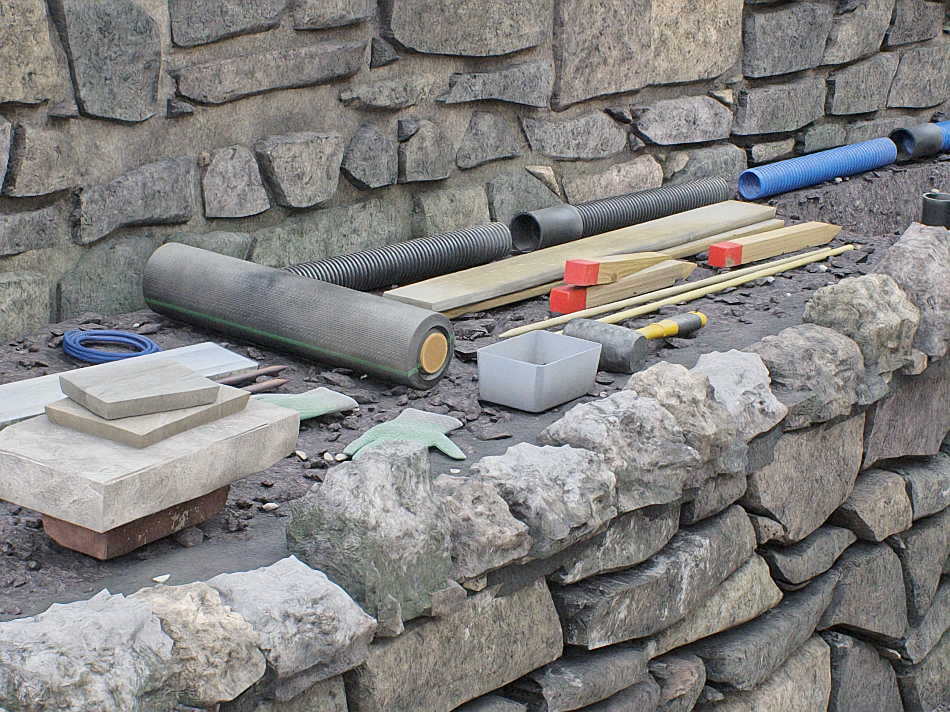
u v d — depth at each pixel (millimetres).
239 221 3819
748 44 4822
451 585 2728
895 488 3778
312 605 2548
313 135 3872
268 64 3767
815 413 3477
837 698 3726
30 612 2522
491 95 4195
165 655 2333
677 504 3196
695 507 3247
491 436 3153
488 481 2934
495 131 4237
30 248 3480
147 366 2790
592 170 4509
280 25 3795
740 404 3308
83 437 2671
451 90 4125
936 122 5485
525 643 2921
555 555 2952
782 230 4265
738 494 3315
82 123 3520
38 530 2755
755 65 4827
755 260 4172
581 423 3082
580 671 3047
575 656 3099
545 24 4277
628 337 3449
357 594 2641
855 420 3645
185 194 3678
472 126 4201
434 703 2770
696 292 3905
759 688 3529
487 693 2922
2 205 3435
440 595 2705
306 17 3802
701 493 3245
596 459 3004
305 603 2538
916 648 3962
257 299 3444
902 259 3832
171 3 3598
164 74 3620
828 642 3709
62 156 3465
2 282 3425
